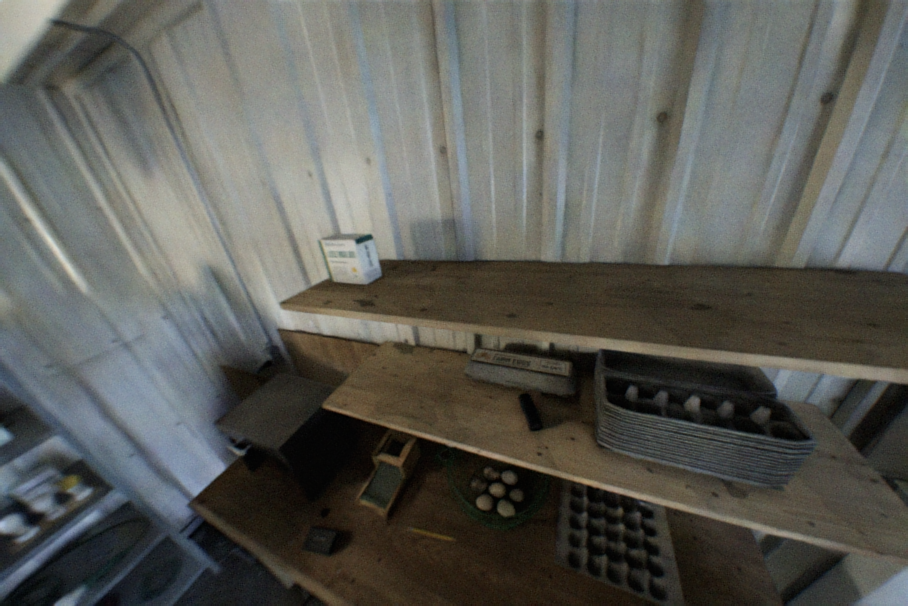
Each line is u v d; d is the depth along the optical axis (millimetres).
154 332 1470
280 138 832
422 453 1088
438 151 677
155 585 1322
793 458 410
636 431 496
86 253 1221
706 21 410
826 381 578
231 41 745
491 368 741
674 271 549
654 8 435
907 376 266
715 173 502
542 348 802
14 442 876
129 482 1405
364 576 757
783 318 369
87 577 1042
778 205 488
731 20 410
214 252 1250
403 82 634
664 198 540
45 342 1118
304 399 1009
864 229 453
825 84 402
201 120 898
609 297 481
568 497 863
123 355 1362
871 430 586
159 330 1490
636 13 447
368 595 719
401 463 946
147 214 1323
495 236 721
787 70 411
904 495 544
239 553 924
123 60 914
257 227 1058
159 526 1214
